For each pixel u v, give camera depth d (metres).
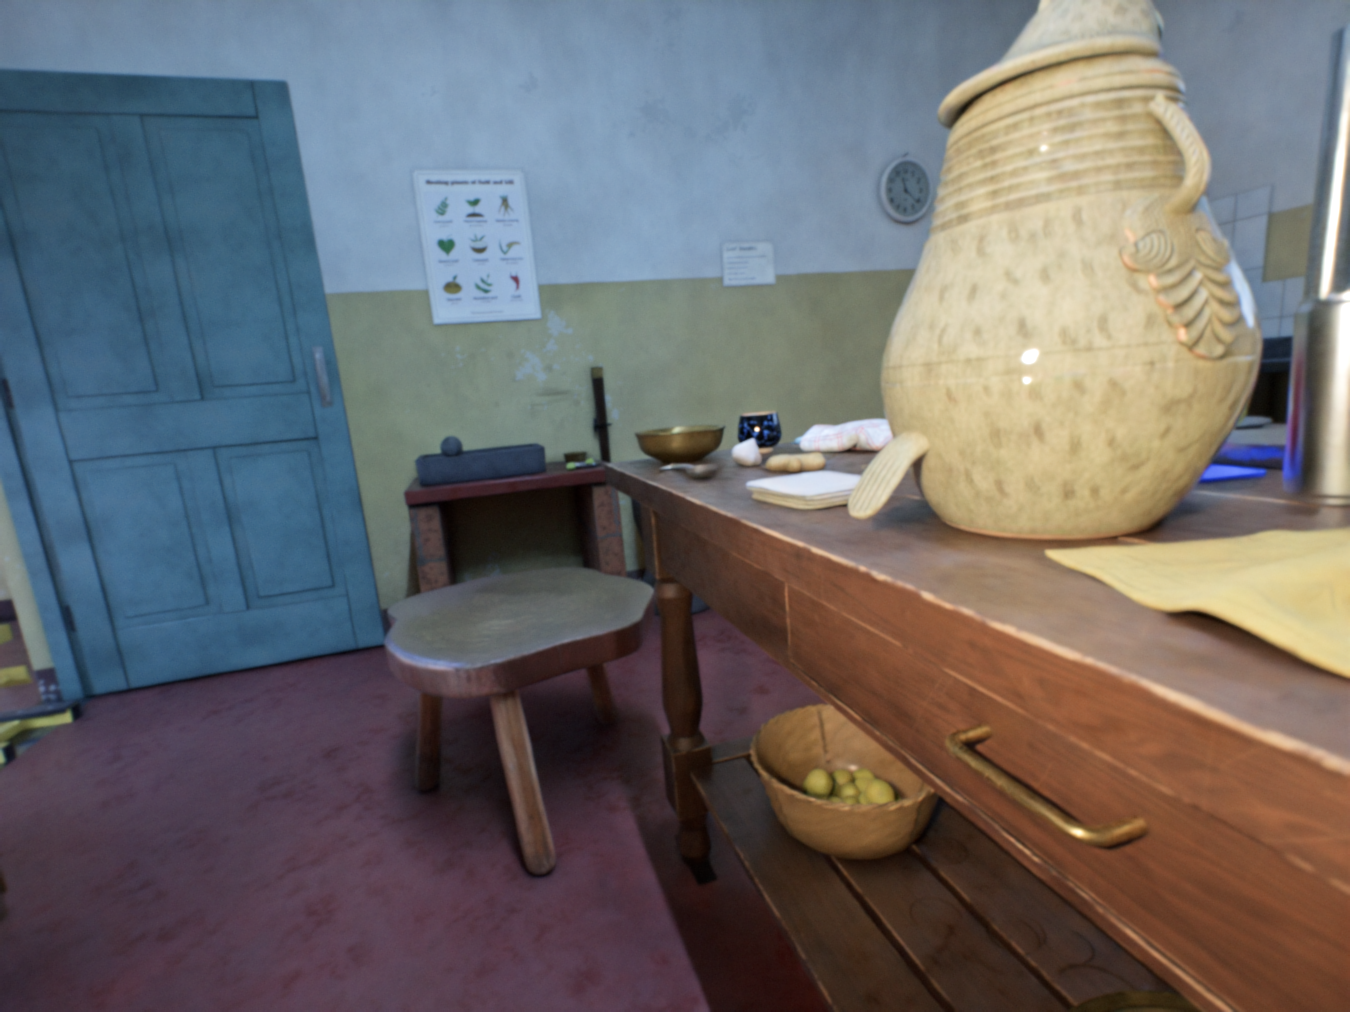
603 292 2.830
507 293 2.718
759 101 2.872
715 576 0.888
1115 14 0.407
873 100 3.013
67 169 2.148
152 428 2.334
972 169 0.439
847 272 3.123
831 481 0.664
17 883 1.433
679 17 2.724
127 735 2.099
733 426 3.098
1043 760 0.376
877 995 0.764
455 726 1.970
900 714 0.507
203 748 1.970
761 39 2.830
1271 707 0.224
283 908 1.291
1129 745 0.257
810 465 0.866
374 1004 1.063
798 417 3.182
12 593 2.365
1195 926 0.302
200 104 2.218
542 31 2.594
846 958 0.816
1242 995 0.286
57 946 1.244
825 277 3.097
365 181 2.516
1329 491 0.474
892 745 0.528
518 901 1.256
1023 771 0.392
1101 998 0.649
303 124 2.430
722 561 0.854
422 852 1.420
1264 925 0.273
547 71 2.623
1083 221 0.392
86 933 1.270
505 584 1.782
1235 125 2.655
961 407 0.430
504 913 1.229
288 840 1.500
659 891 1.250
